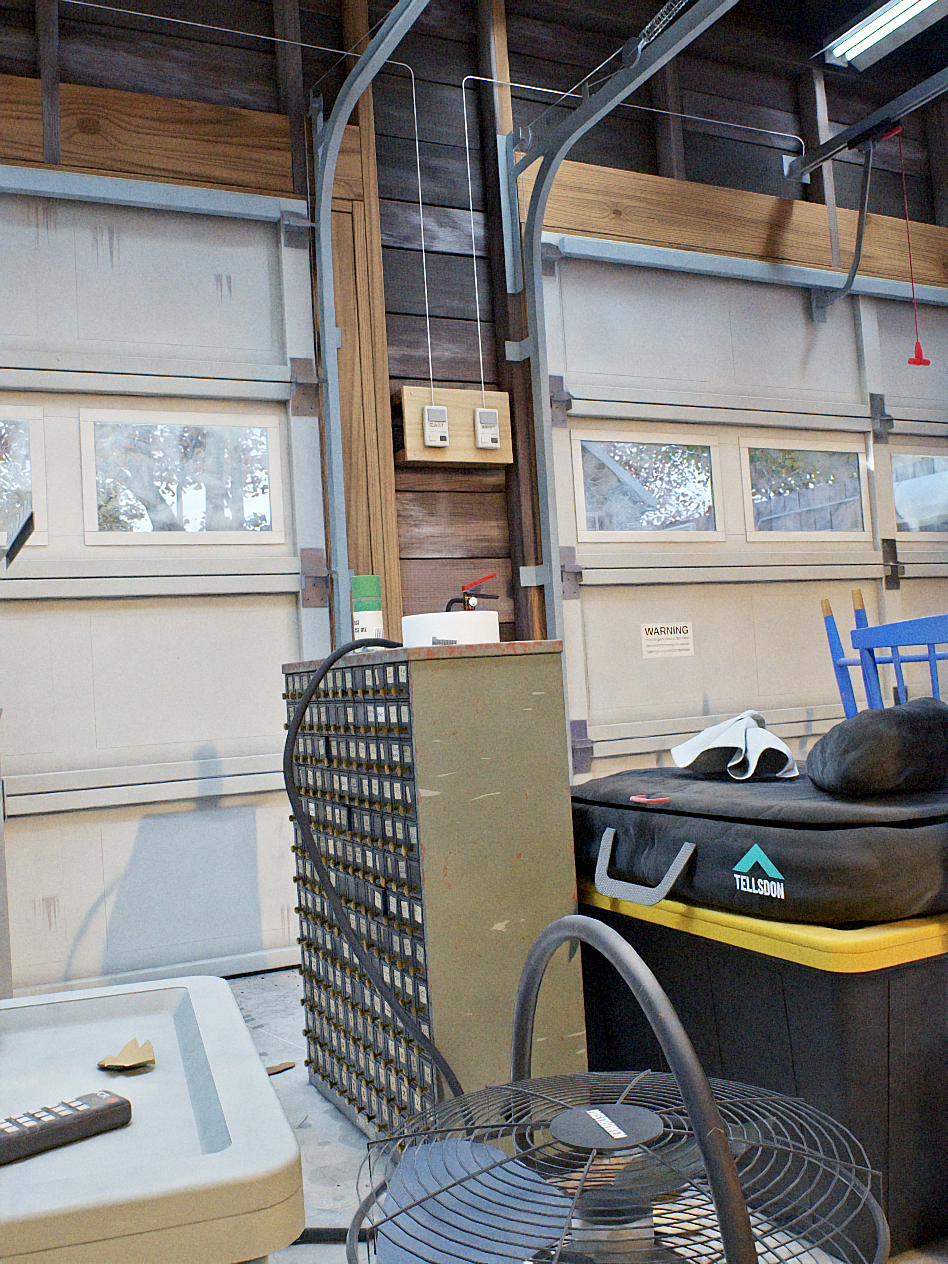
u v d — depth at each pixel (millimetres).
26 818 2819
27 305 2899
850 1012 1337
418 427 3374
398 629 3307
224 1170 738
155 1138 856
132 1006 1200
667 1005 867
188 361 3036
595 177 3715
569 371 3599
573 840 1732
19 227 2902
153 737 2967
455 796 1651
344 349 3287
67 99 2992
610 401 3629
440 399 3412
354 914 1891
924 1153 1395
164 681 2989
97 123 3023
